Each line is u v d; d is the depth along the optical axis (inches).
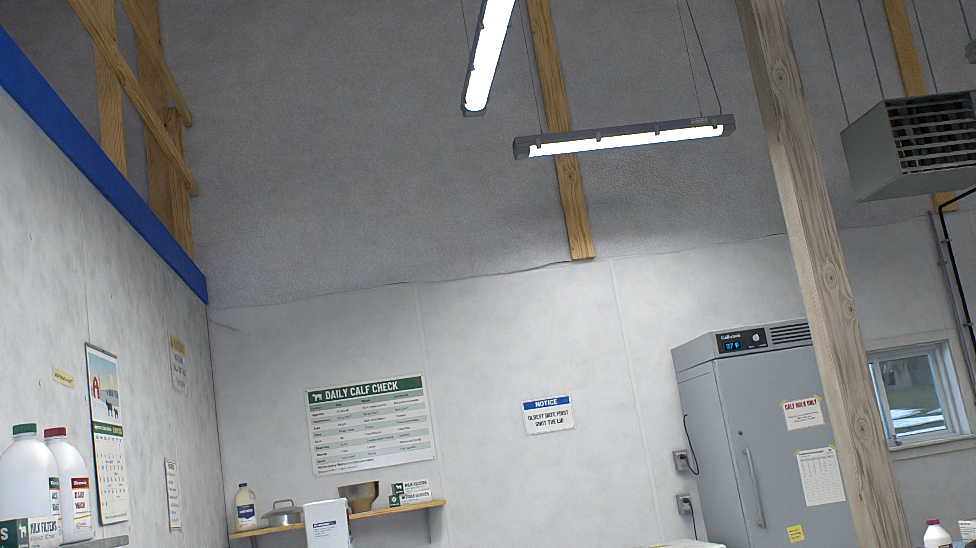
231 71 228.88
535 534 215.58
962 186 209.81
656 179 235.10
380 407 217.64
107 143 156.24
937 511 227.32
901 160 192.60
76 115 223.32
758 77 157.37
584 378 224.71
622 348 227.34
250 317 218.98
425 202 227.60
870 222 241.42
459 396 220.45
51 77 224.68
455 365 221.92
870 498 140.61
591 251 229.69
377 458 215.09
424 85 235.03
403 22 237.09
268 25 232.55
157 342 161.00
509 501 216.53
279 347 218.23
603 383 224.96
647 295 230.95
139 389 143.75
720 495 205.35
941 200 243.27
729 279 234.23
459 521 214.32
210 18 231.96
